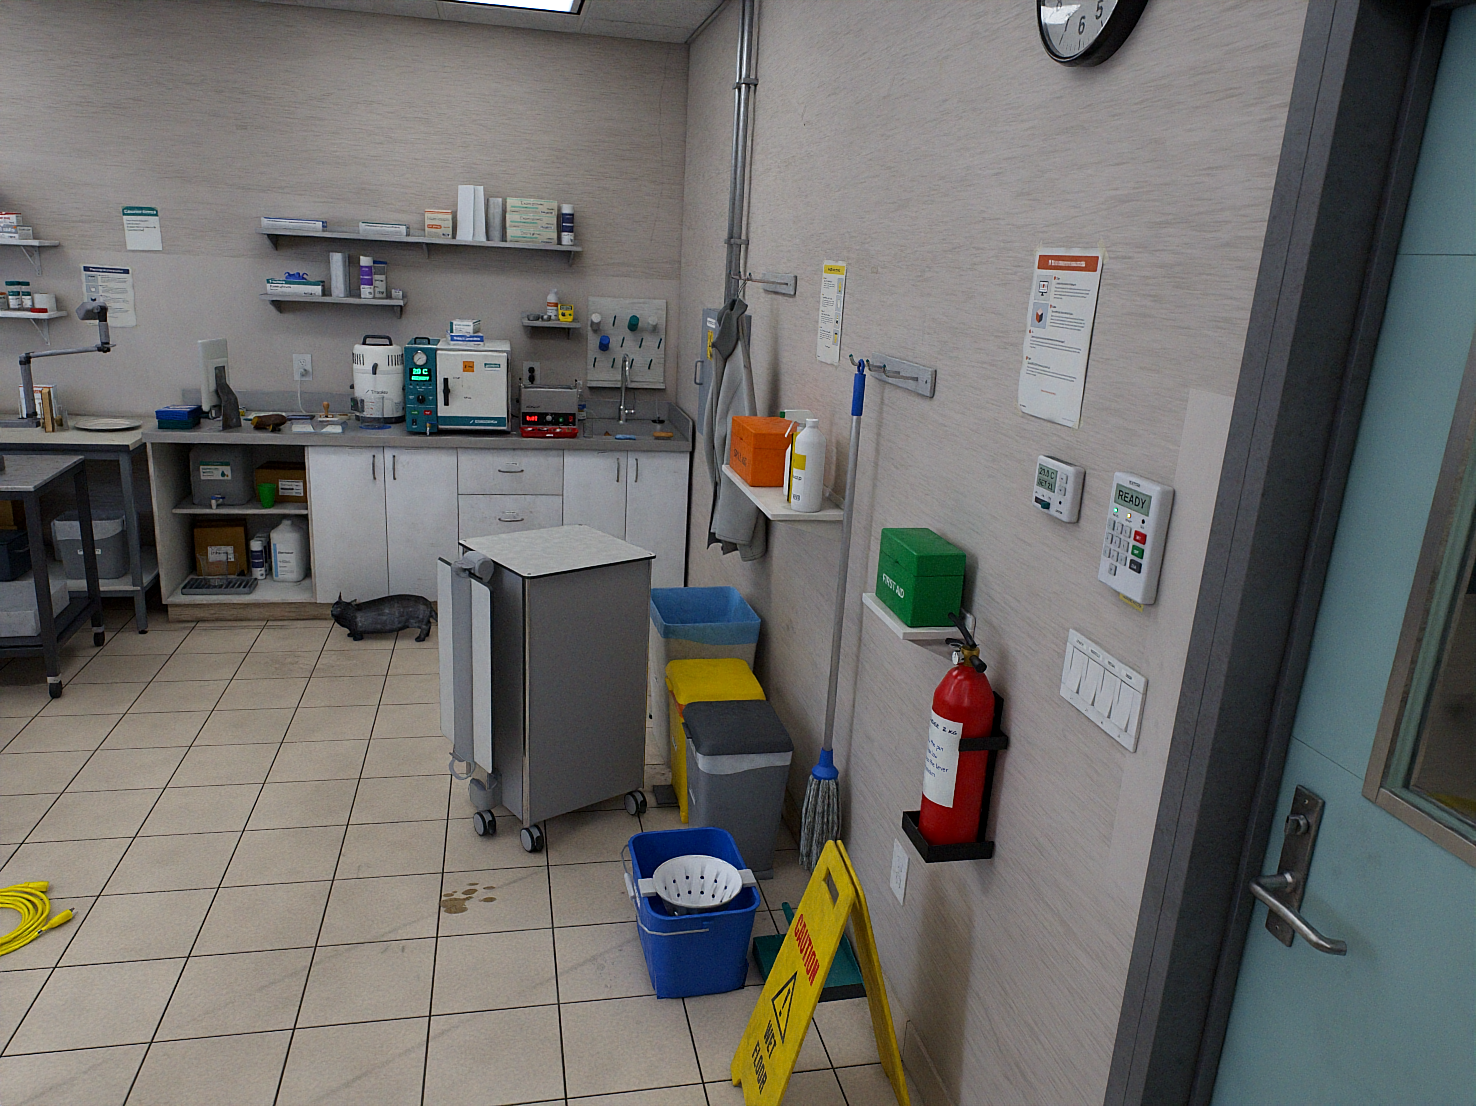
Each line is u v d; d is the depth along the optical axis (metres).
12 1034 2.348
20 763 3.509
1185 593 1.422
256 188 4.881
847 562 2.627
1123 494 1.516
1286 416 1.239
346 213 4.989
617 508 5.026
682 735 3.273
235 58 4.719
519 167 5.088
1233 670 1.327
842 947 2.797
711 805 2.964
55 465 4.109
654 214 5.278
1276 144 1.251
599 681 3.179
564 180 5.146
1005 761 1.934
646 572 3.192
